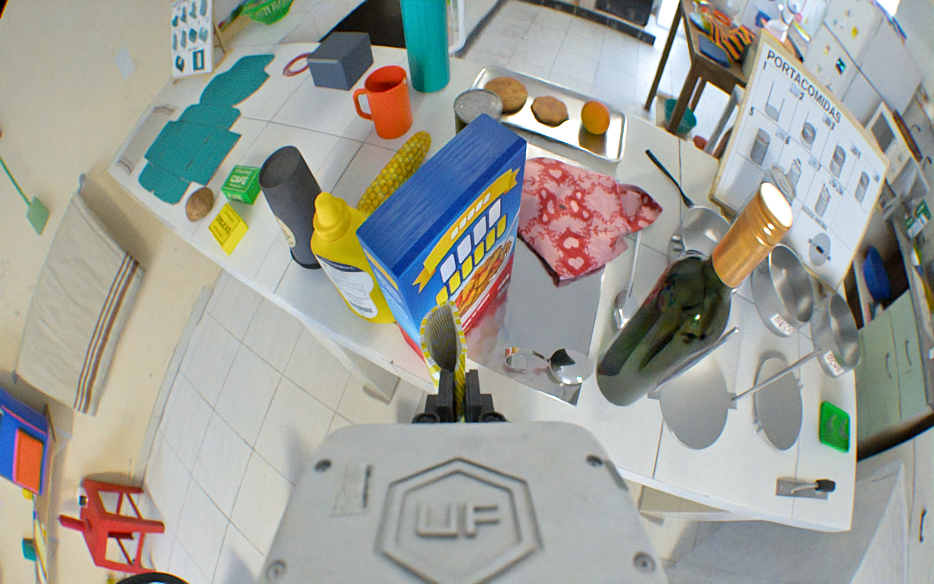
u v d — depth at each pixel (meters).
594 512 0.073
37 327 0.370
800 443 0.378
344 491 0.076
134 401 1.018
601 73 2.225
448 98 0.645
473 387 0.162
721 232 0.485
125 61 0.590
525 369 0.435
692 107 1.877
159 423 1.192
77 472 0.587
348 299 0.423
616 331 0.457
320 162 0.579
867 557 0.279
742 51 0.971
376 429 0.104
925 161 0.537
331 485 0.079
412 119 0.609
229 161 0.598
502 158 0.289
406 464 0.088
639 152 0.598
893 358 0.691
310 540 0.061
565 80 2.156
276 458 1.203
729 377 0.428
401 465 0.088
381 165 0.571
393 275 0.246
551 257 0.485
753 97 0.426
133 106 0.721
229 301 1.476
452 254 0.296
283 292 0.474
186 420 1.220
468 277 0.353
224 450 1.190
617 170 0.575
